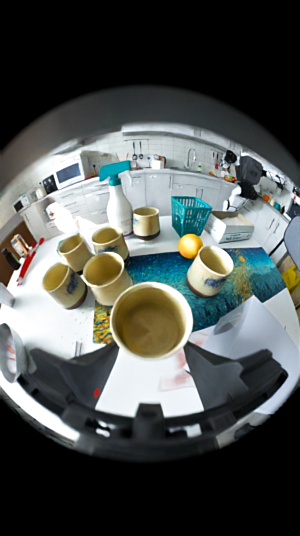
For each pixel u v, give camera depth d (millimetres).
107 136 819
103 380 63
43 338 182
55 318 216
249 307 110
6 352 102
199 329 198
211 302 229
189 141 945
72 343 185
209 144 882
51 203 1332
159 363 167
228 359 50
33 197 1068
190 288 229
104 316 223
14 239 280
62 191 994
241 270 276
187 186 1237
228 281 257
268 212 762
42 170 888
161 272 284
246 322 99
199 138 735
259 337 83
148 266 296
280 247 718
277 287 224
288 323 143
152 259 310
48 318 215
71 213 1283
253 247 340
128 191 1251
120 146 1018
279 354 55
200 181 1162
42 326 200
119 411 105
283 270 777
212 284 184
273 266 276
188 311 98
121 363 169
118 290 185
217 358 56
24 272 297
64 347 178
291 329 126
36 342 172
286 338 63
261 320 95
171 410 104
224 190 1230
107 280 261
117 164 193
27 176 794
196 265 198
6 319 187
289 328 132
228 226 293
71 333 199
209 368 52
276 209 647
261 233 1000
